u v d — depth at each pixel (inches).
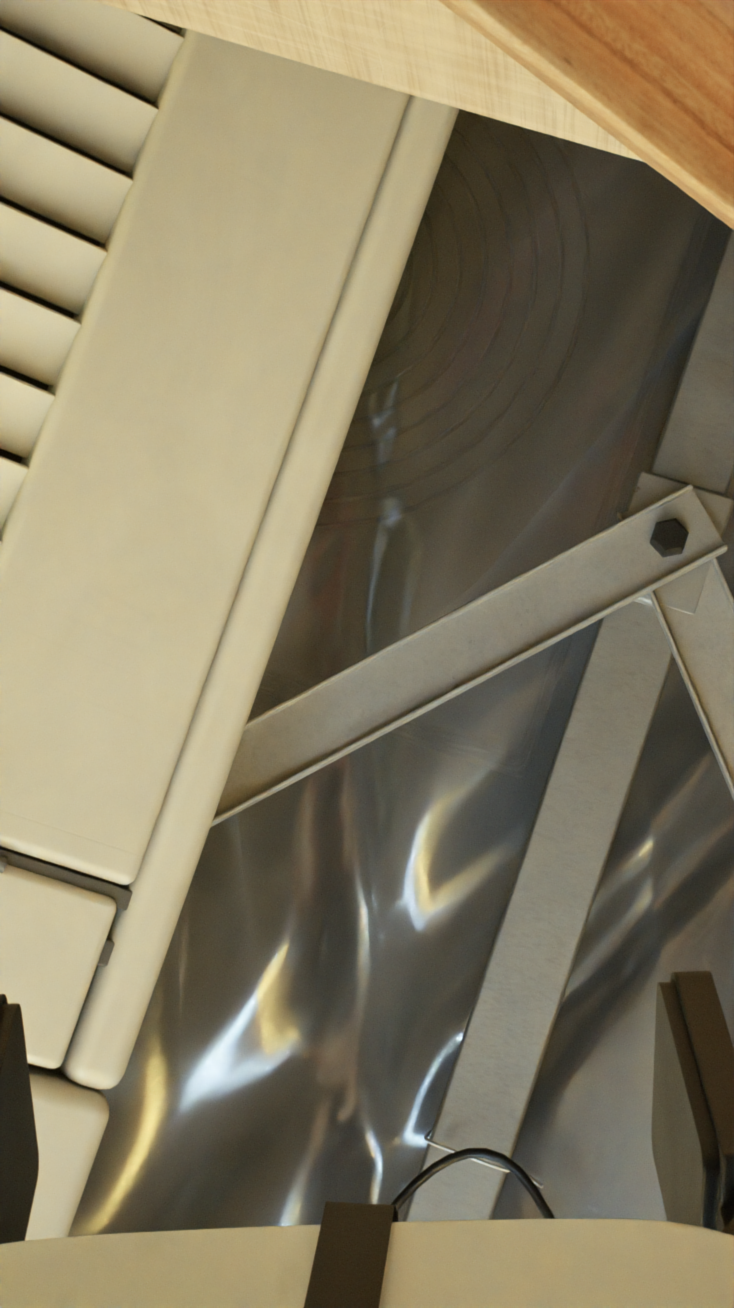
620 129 20.68
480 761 85.93
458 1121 46.89
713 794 105.05
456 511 76.33
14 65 33.21
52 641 33.44
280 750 47.86
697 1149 9.51
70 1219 33.99
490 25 19.31
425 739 84.08
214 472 34.48
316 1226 8.22
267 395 34.82
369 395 77.30
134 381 33.86
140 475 33.95
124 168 34.25
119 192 33.92
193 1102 105.18
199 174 34.21
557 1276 7.94
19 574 33.18
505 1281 7.91
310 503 35.21
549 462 76.28
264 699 107.95
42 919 33.51
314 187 35.05
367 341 35.56
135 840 34.11
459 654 47.80
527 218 77.75
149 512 34.04
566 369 76.74
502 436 76.59
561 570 47.87
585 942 104.54
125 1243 8.17
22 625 33.23
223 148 34.37
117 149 34.11
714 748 47.12
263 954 105.97
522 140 78.22
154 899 34.28
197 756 34.52
